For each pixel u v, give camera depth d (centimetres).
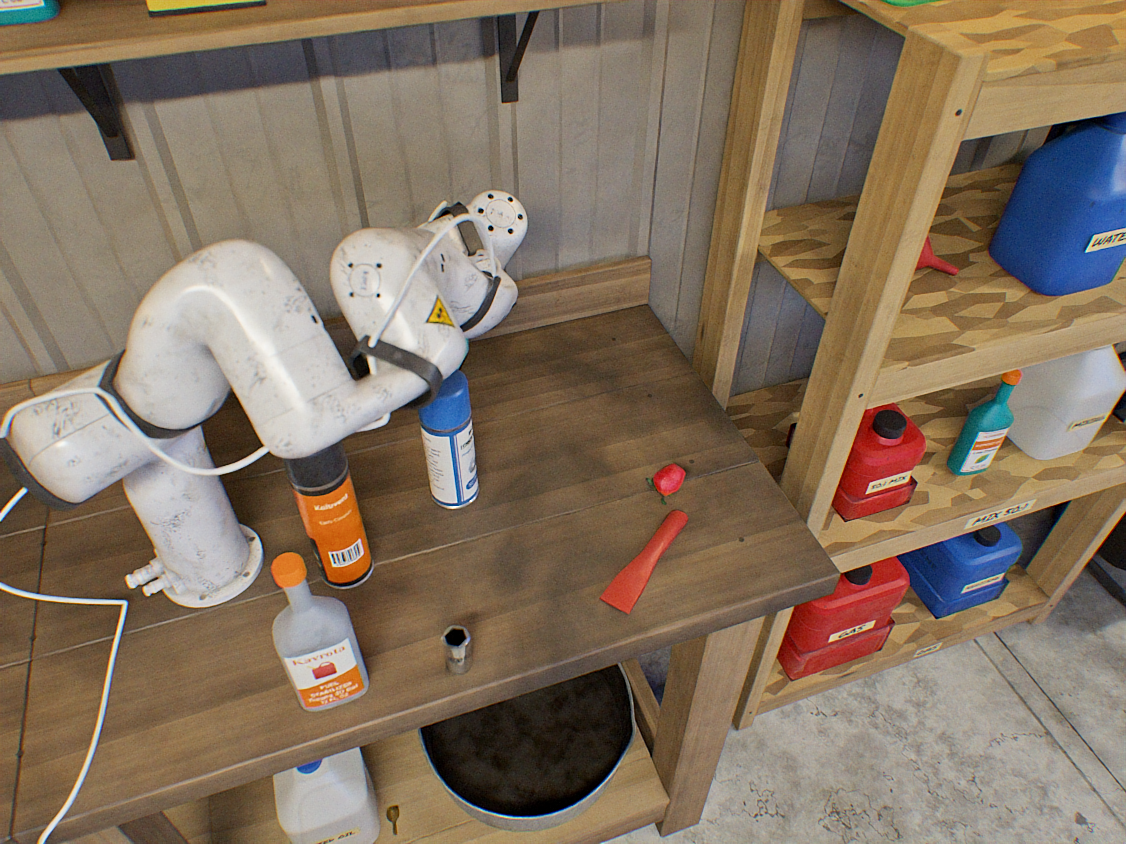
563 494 113.4
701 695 127.1
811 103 132.6
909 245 97.5
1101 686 192.5
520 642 97.1
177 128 103.4
